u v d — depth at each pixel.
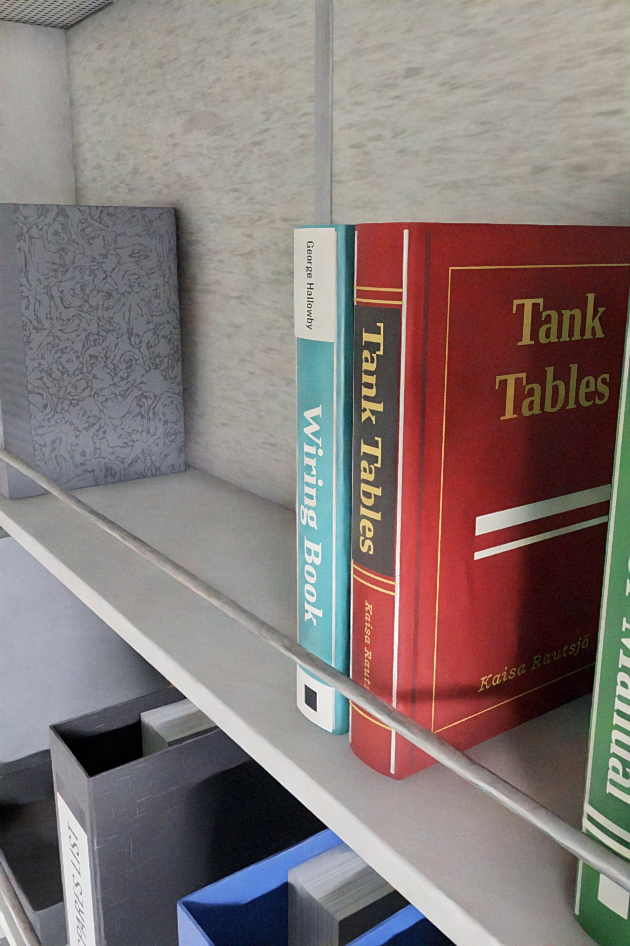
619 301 0.441
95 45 1.075
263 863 0.468
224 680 0.515
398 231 0.357
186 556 0.721
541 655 0.465
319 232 0.399
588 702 0.491
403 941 0.437
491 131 0.574
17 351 0.855
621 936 0.311
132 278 0.907
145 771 0.565
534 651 0.461
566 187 0.531
